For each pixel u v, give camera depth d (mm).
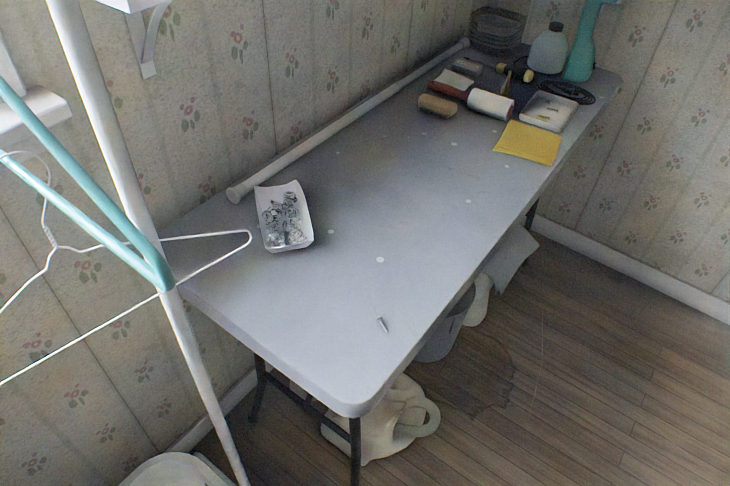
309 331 739
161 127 806
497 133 1139
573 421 1447
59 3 346
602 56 1495
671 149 1522
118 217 277
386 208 940
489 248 875
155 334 1029
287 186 920
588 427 1435
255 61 909
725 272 1629
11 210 661
